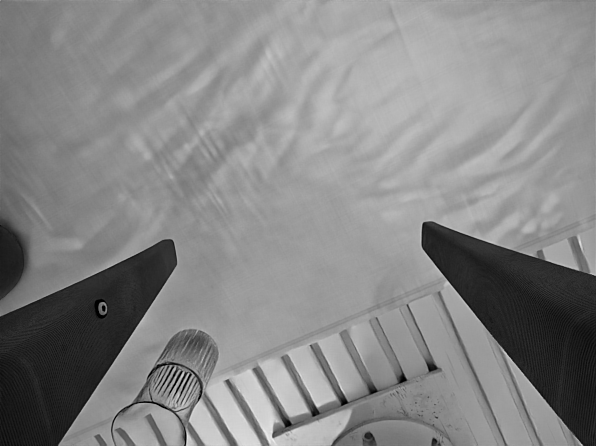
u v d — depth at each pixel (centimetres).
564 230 38.5
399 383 43.6
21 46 36.0
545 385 6.0
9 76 36.7
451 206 38.3
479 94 35.6
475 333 41.6
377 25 34.5
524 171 37.2
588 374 5.1
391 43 34.8
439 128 36.5
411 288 40.5
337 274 40.4
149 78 36.3
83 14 35.1
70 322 6.5
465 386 43.2
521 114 36.0
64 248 40.7
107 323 7.5
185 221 39.5
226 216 39.3
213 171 38.2
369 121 36.5
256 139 37.3
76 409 6.4
